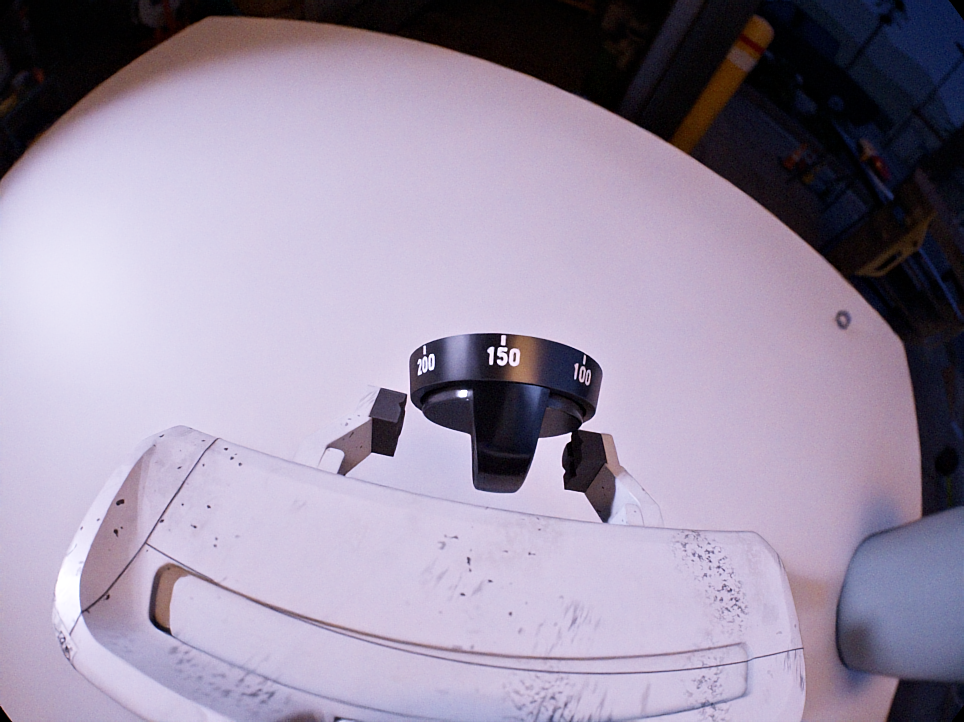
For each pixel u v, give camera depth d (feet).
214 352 0.916
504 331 1.127
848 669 0.865
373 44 1.701
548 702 0.194
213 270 1.002
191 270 0.985
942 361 8.498
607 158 1.611
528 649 0.219
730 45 3.619
